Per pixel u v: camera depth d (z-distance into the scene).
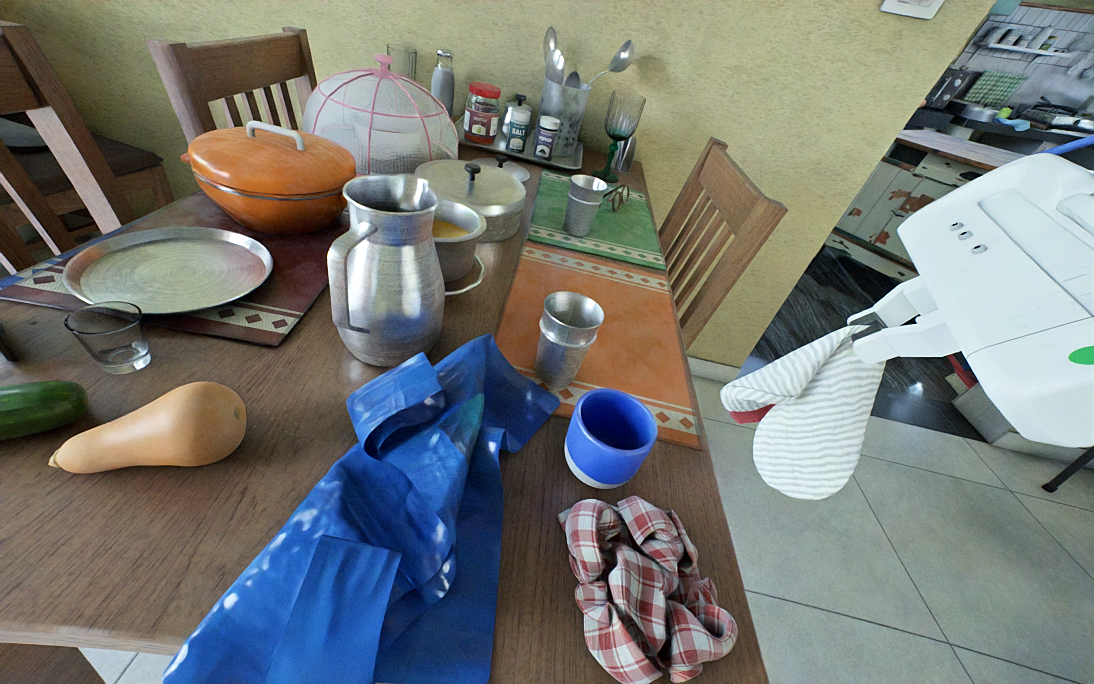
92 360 0.463
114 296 0.522
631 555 0.376
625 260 0.860
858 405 0.319
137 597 0.325
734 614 0.396
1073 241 0.244
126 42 1.378
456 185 0.793
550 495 0.446
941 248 0.297
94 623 0.313
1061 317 0.215
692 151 1.378
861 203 2.873
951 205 0.323
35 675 0.583
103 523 0.356
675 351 0.668
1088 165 4.105
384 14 1.255
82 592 0.324
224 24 1.317
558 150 1.249
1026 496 1.742
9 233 0.665
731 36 1.204
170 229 0.620
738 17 1.180
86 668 0.655
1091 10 3.897
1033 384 0.201
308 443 0.436
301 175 0.633
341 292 0.410
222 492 0.387
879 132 1.303
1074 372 0.195
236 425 0.391
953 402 2.121
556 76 1.147
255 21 1.302
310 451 0.430
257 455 0.417
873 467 1.687
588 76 1.289
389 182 0.486
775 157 1.365
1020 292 0.237
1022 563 1.503
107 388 0.442
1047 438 0.208
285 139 0.690
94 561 0.337
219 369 0.482
